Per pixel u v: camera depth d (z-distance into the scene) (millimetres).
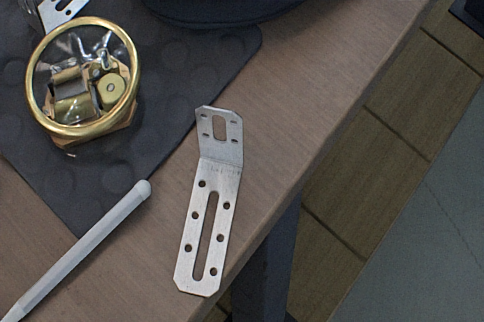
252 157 457
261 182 450
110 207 439
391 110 1047
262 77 483
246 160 457
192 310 415
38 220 440
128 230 437
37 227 438
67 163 453
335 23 502
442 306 1028
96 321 413
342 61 488
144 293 420
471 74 1074
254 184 449
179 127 463
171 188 449
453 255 1062
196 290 418
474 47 1096
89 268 427
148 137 460
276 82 481
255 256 608
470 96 1057
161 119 465
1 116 468
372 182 998
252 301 717
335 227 970
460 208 1095
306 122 468
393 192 991
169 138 459
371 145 1023
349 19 503
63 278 424
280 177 451
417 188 1101
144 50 489
